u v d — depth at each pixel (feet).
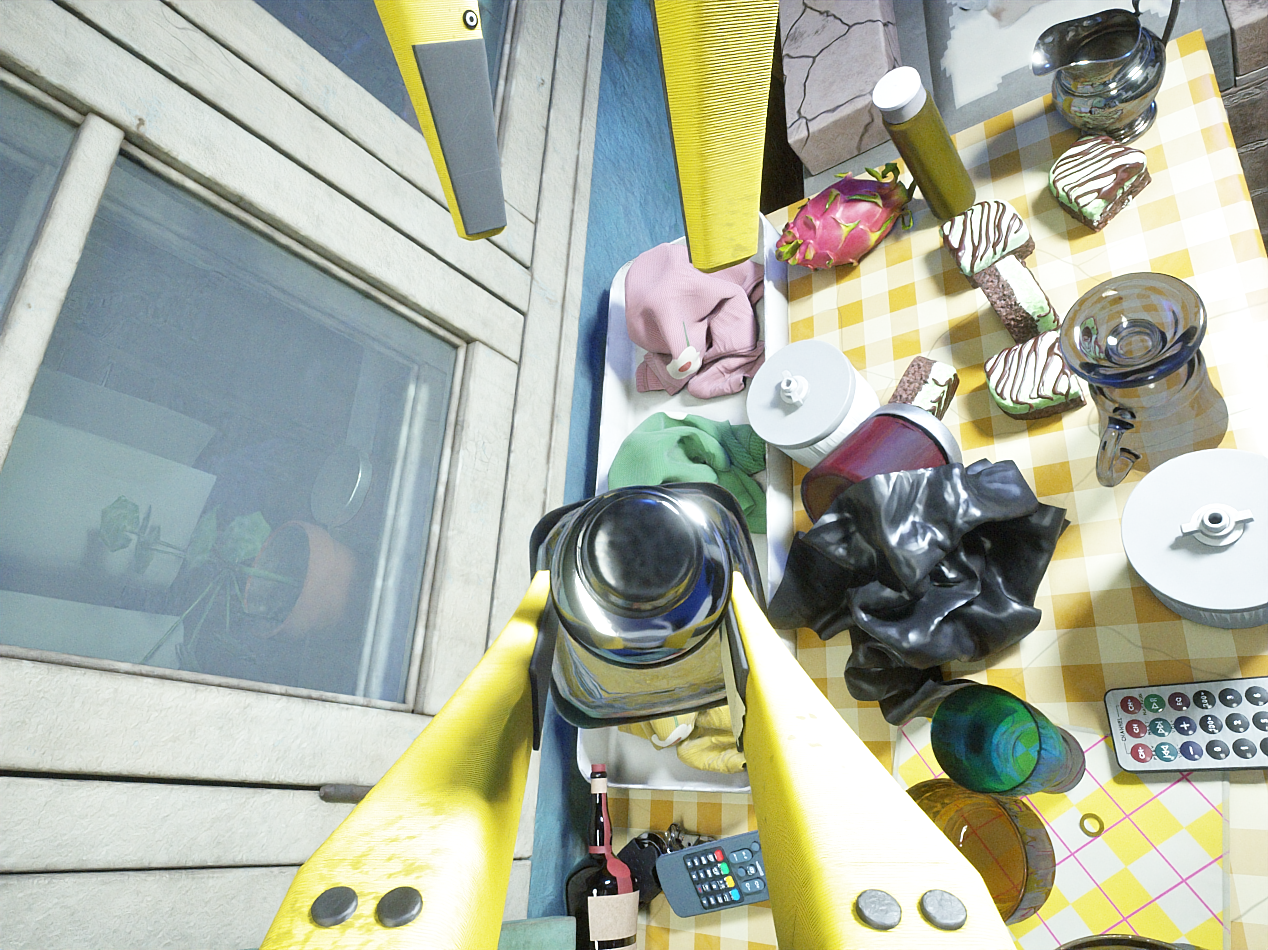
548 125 2.942
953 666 1.971
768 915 2.051
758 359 2.625
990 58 2.611
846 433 2.132
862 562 1.939
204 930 1.522
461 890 0.275
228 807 1.612
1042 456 2.002
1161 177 2.044
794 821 0.309
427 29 0.533
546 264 2.769
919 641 1.792
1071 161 2.084
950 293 2.304
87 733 1.445
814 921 0.269
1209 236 1.929
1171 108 2.085
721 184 0.385
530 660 0.430
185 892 1.508
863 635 2.124
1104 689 1.762
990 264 2.189
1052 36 1.987
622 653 0.447
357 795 1.814
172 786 1.539
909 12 2.954
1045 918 1.686
